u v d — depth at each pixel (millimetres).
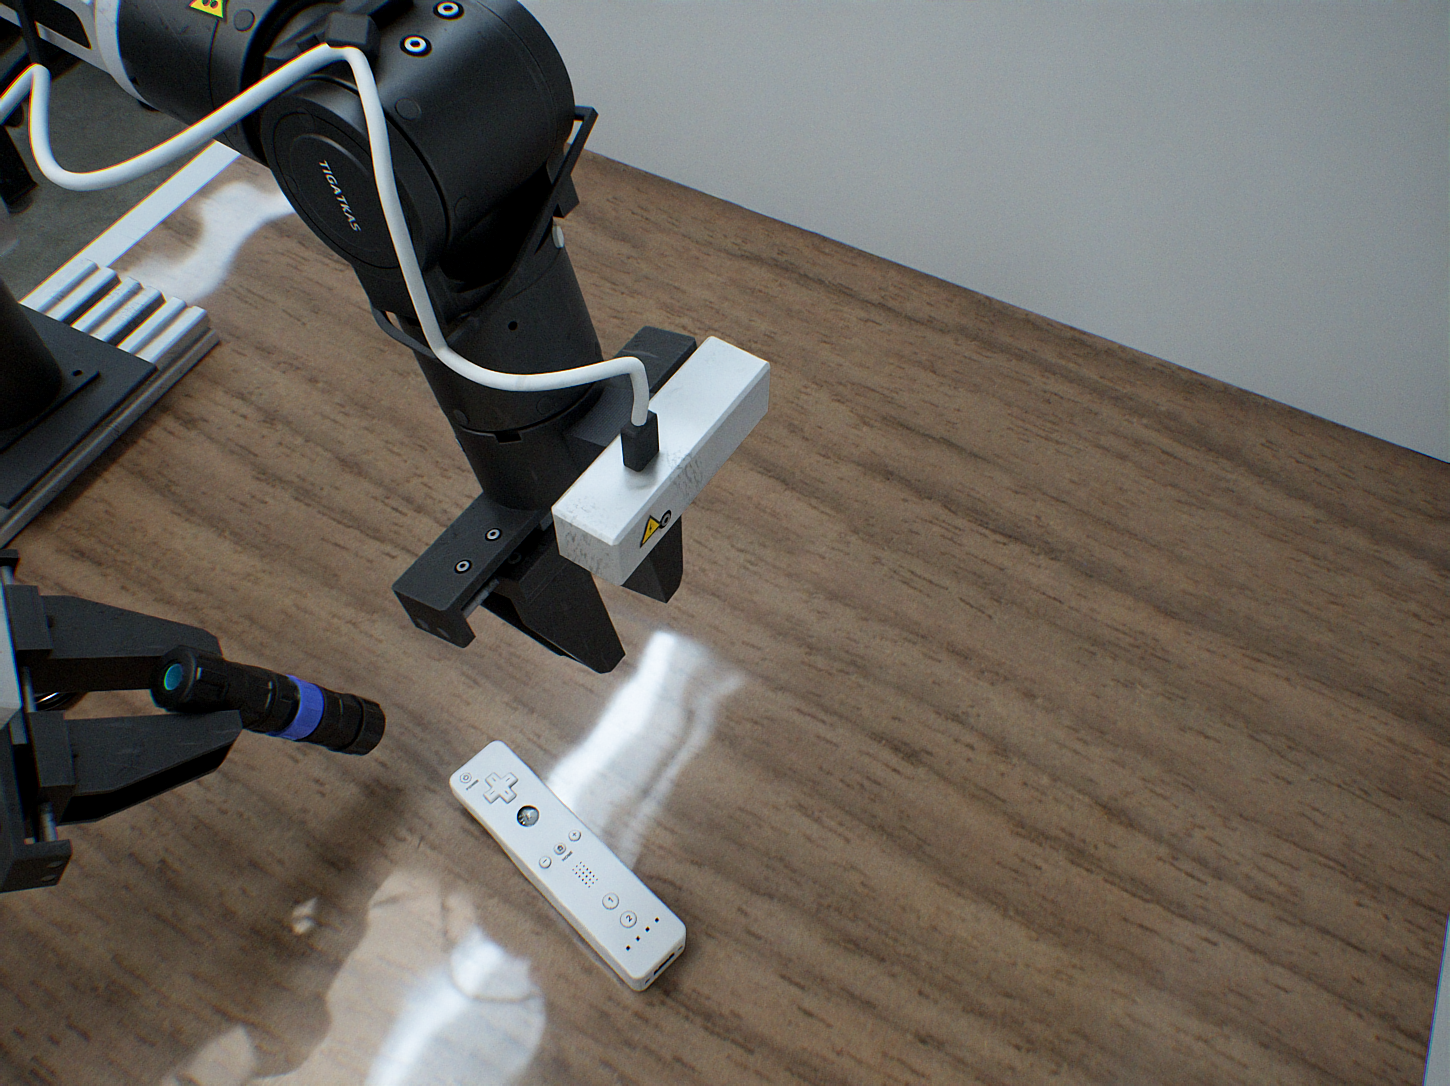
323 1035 587
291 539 751
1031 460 813
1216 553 775
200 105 344
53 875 457
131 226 910
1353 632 745
